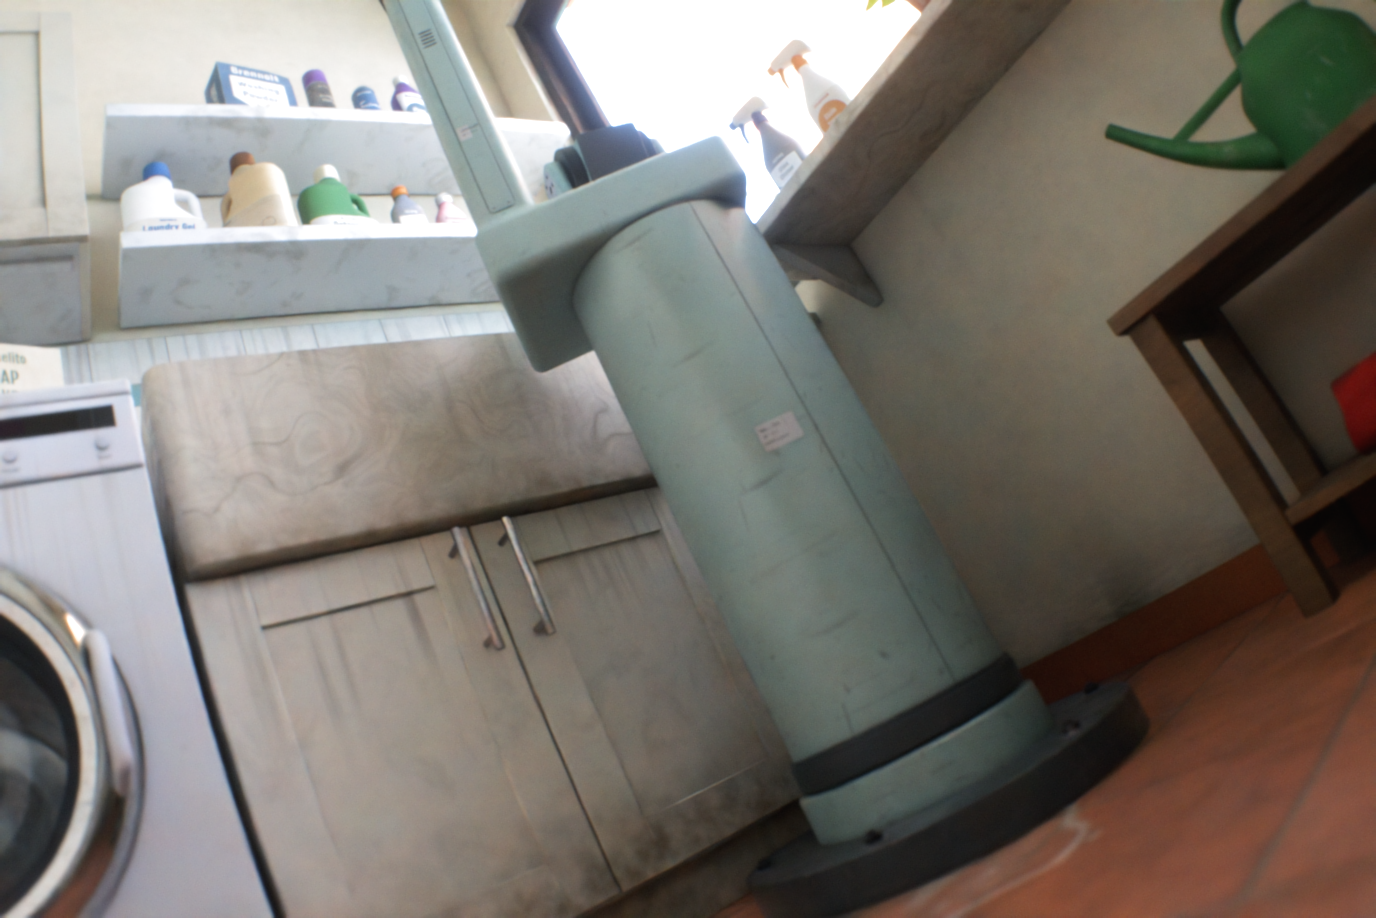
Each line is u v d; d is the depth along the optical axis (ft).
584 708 3.642
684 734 3.841
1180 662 3.674
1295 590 2.891
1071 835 2.059
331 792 2.968
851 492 3.069
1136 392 4.263
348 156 6.486
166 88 6.462
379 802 3.038
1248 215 2.833
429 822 3.090
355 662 3.278
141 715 2.585
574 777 3.451
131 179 5.611
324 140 6.231
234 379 3.475
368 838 2.946
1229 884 1.234
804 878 2.554
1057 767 2.400
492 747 3.376
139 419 5.000
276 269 5.505
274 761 2.899
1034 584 4.865
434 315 6.652
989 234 4.789
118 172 5.499
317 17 7.859
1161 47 3.865
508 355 4.309
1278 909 1.050
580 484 4.133
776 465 3.098
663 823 3.530
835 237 5.389
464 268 6.463
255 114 5.737
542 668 3.646
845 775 2.822
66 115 4.677
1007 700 2.815
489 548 3.826
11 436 2.779
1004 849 2.290
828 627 2.920
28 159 4.419
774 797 3.859
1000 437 4.922
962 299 4.988
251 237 5.193
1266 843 1.300
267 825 2.769
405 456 3.726
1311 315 3.543
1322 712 1.771
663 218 3.471
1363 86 2.625
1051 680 4.807
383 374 3.877
